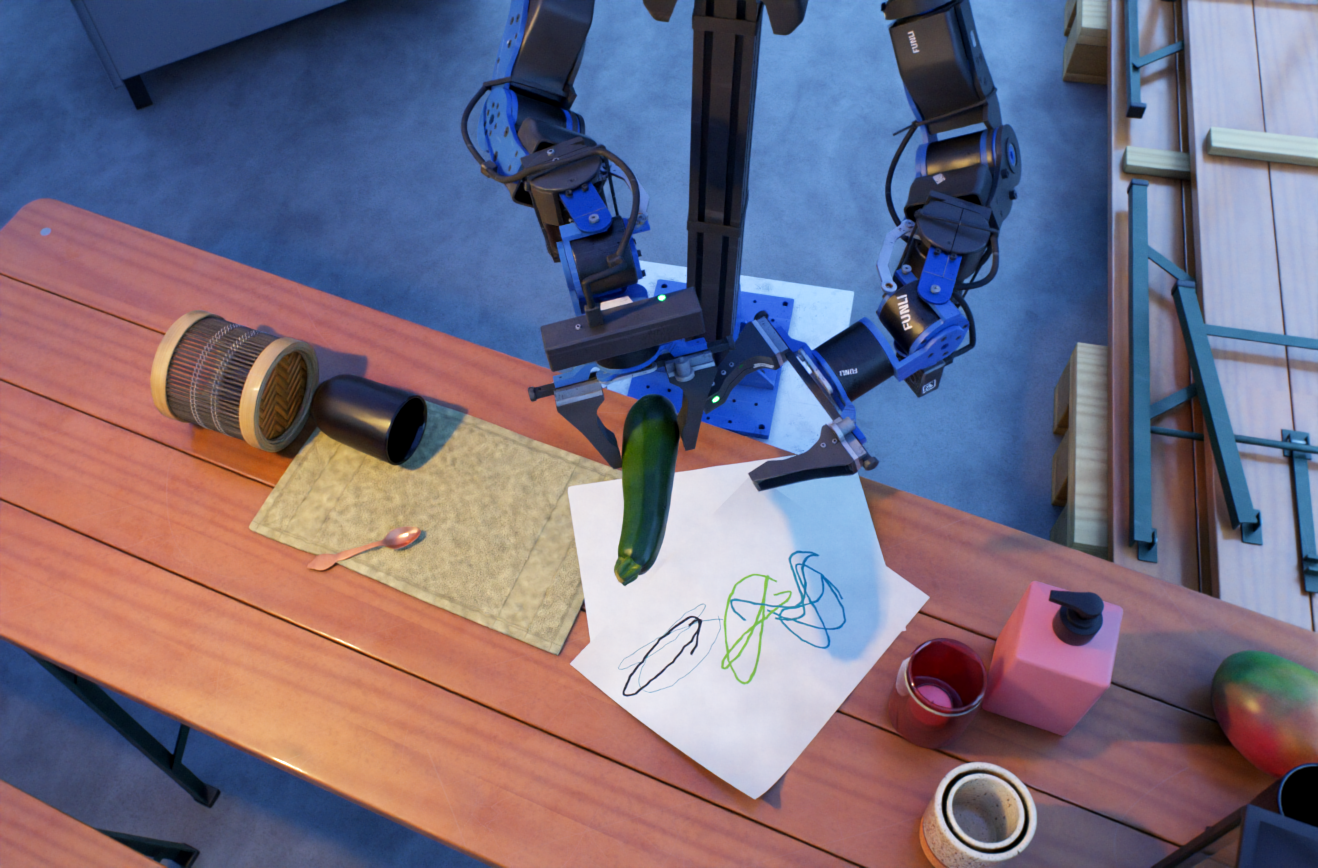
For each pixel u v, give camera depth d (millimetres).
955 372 2229
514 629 1154
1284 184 2123
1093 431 1981
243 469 1268
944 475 2114
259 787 1870
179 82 2742
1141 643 1124
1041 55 2671
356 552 1201
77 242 1449
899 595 1159
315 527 1223
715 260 1444
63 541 1231
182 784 1767
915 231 1048
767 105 2623
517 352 2296
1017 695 1044
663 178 2521
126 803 1865
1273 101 2232
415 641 1156
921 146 1153
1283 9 2364
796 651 1131
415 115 2652
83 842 1367
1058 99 2596
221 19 2595
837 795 1061
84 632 1175
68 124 2684
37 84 2759
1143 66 2392
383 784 1083
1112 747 1074
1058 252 2370
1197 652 1117
